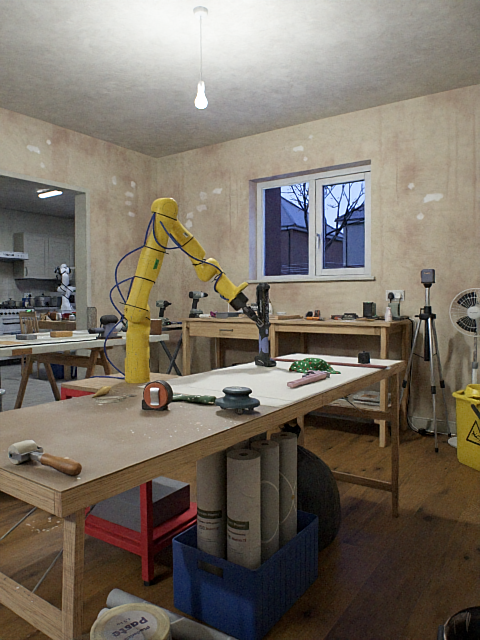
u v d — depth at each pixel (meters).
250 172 4.494
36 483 0.721
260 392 1.425
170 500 1.869
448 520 2.145
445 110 3.489
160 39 2.783
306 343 4.160
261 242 4.618
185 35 2.743
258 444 1.560
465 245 3.448
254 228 4.606
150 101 3.678
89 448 0.888
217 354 4.659
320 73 3.225
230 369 1.899
